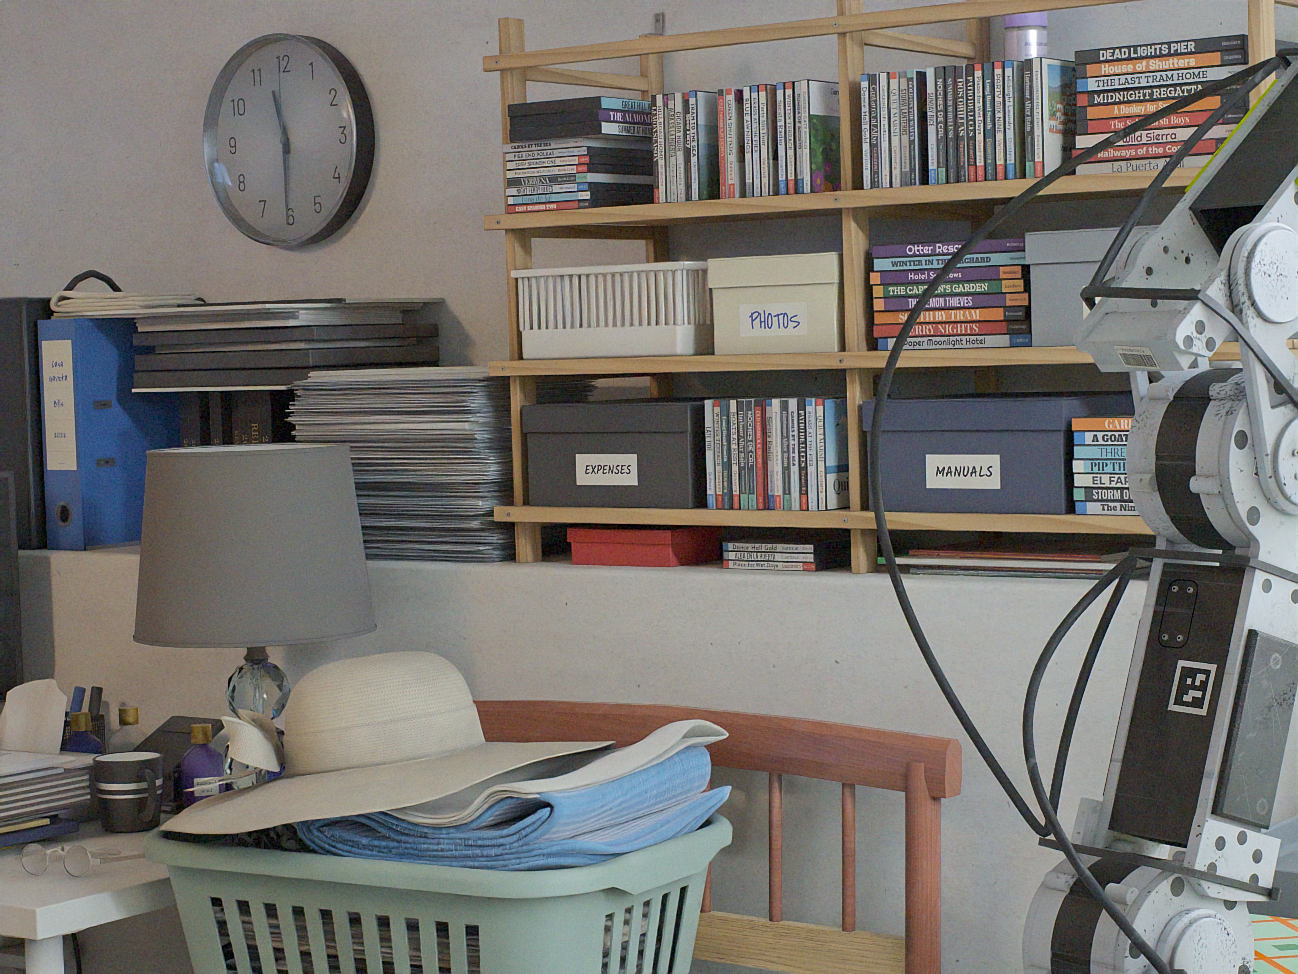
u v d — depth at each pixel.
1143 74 2.751
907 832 2.827
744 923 2.970
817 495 2.989
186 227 4.025
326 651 3.412
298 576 3.145
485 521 3.298
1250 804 1.197
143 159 4.071
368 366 3.595
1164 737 1.220
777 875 2.949
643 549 3.160
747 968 3.051
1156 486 1.227
